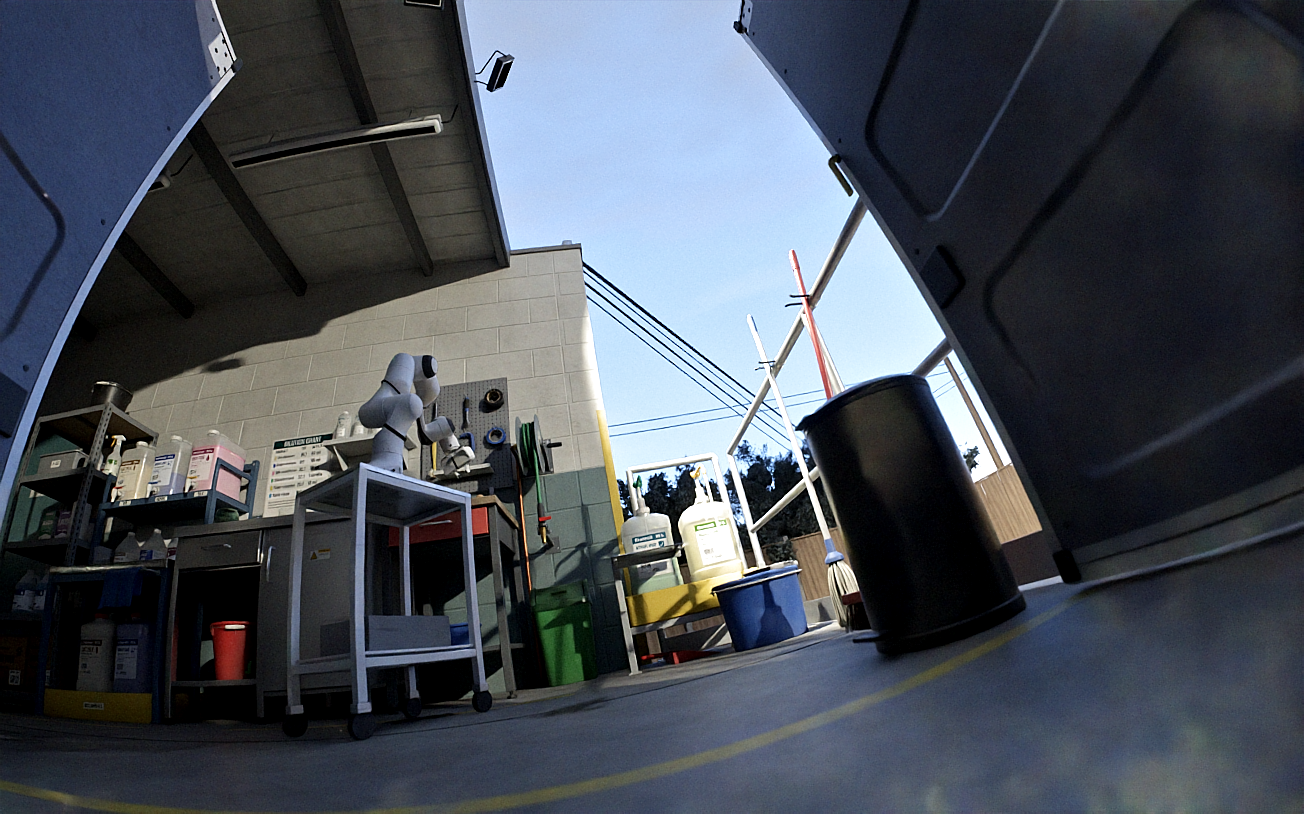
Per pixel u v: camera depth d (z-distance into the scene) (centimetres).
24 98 38.0
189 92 85.9
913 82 76.4
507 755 61.2
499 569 186.7
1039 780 19.0
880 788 25.7
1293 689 12.9
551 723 87.2
